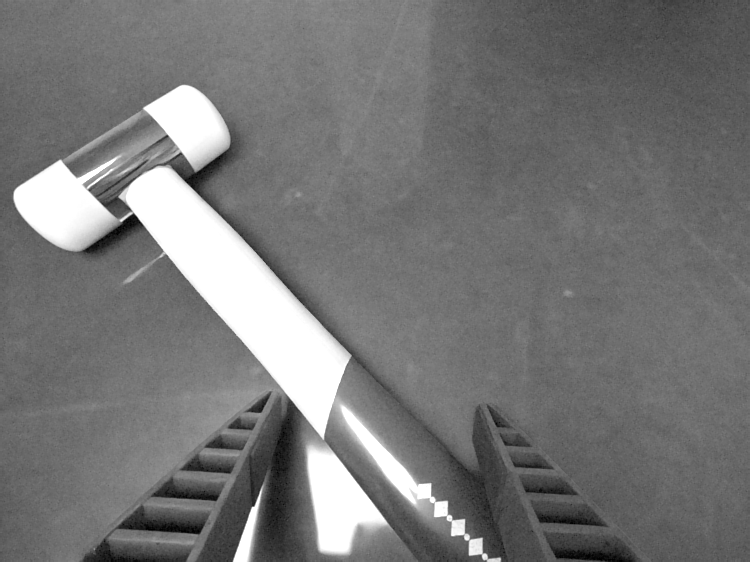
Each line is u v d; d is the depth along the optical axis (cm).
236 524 10.2
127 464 15.0
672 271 17.2
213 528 8.7
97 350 17.0
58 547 14.0
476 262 17.8
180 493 10.2
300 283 17.8
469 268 17.7
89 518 14.3
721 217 18.1
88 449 15.3
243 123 22.1
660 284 16.9
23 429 15.7
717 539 13.1
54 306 17.9
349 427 12.9
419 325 16.7
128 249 19.0
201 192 20.2
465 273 17.6
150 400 16.0
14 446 15.5
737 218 18.1
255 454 11.2
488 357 16.0
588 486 13.9
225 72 23.9
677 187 18.9
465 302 17.0
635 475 14.0
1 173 21.4
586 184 19.3
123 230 19.5
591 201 18.8
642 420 14.7
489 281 17.4
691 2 24.5
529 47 23.5
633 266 17.3
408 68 23.3
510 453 11.6
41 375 16.6
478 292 17.2
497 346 16.2
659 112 20.9
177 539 8.3
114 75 24.3
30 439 15.6
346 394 13.3
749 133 20.0
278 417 13.8
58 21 26.9
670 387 15.2
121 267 18.6
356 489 14.3
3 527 14.3
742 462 14.0
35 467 15.1
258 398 13.6
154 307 17.7
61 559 13.8
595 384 15.4
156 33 25.8
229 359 16.5
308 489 14.4
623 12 24.4
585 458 14.3
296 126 21.8
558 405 15.1
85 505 14.5
